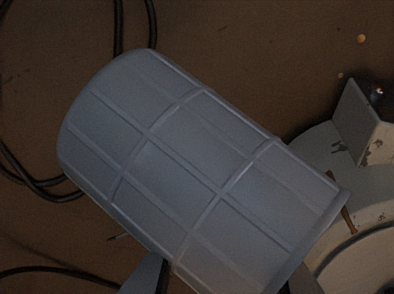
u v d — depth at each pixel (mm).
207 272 212
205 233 208
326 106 552
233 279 207
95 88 222
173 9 480
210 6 483
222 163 212
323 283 462
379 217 441
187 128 217
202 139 215
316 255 458
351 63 528
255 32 501
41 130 531
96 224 602
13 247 609
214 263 209
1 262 620
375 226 446
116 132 219
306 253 198
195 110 222
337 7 495
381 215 441
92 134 222
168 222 214
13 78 498
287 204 206
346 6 495
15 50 483
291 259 199
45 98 513
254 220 203
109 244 620
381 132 462
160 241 221
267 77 527
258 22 496
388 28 512
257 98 539
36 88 506
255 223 203
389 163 481
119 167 218
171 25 488
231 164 212
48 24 474
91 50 493
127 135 218
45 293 654
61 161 236
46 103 516
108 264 637
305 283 208
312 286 205
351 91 511
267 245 202
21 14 466
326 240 452
